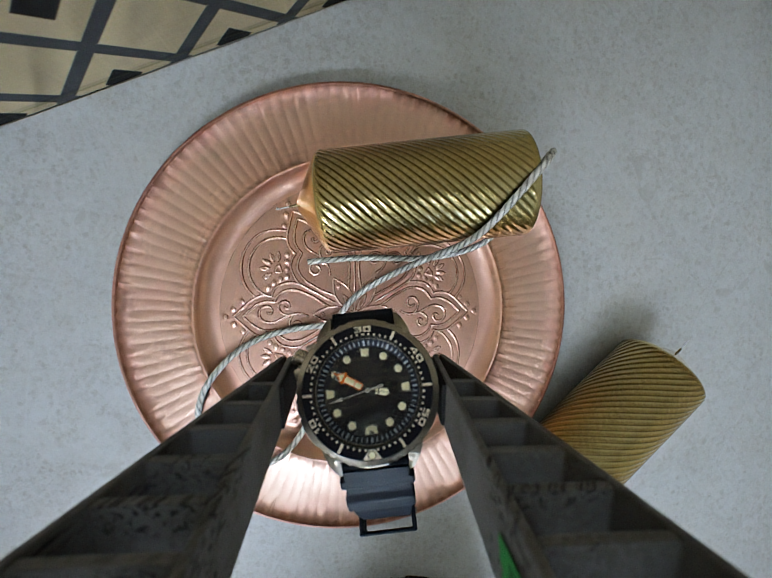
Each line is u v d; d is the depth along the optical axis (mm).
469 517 330
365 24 283
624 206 324
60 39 212
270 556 309
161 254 269
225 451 90
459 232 245
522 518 63
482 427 93
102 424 283
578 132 313
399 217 231
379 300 302
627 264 329
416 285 305
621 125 317
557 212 316
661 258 333
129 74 262
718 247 340
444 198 228
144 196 261
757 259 346
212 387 282
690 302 341
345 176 225
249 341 287
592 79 311
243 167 272
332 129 278
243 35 271
